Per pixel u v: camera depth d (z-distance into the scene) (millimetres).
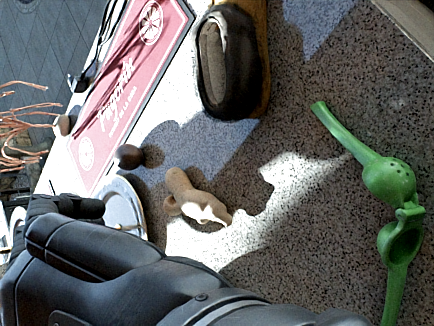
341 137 514
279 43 611
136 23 887
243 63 564
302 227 596
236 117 598
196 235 777
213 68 633
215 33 629
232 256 708
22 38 4141
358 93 522
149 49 855
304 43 578
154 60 844
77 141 1135
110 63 978
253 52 580
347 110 535
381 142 503
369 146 515
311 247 587
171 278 127
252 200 667
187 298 121
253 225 668
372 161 469
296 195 601
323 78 559
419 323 480
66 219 162
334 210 556
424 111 465
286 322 96
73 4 3235
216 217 677
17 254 177
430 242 467
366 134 517
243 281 691
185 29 766
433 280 466
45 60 3720
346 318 97
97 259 142
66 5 3332
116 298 130
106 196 999
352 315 98
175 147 812
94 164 1066
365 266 527
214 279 129
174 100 807
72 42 3283
